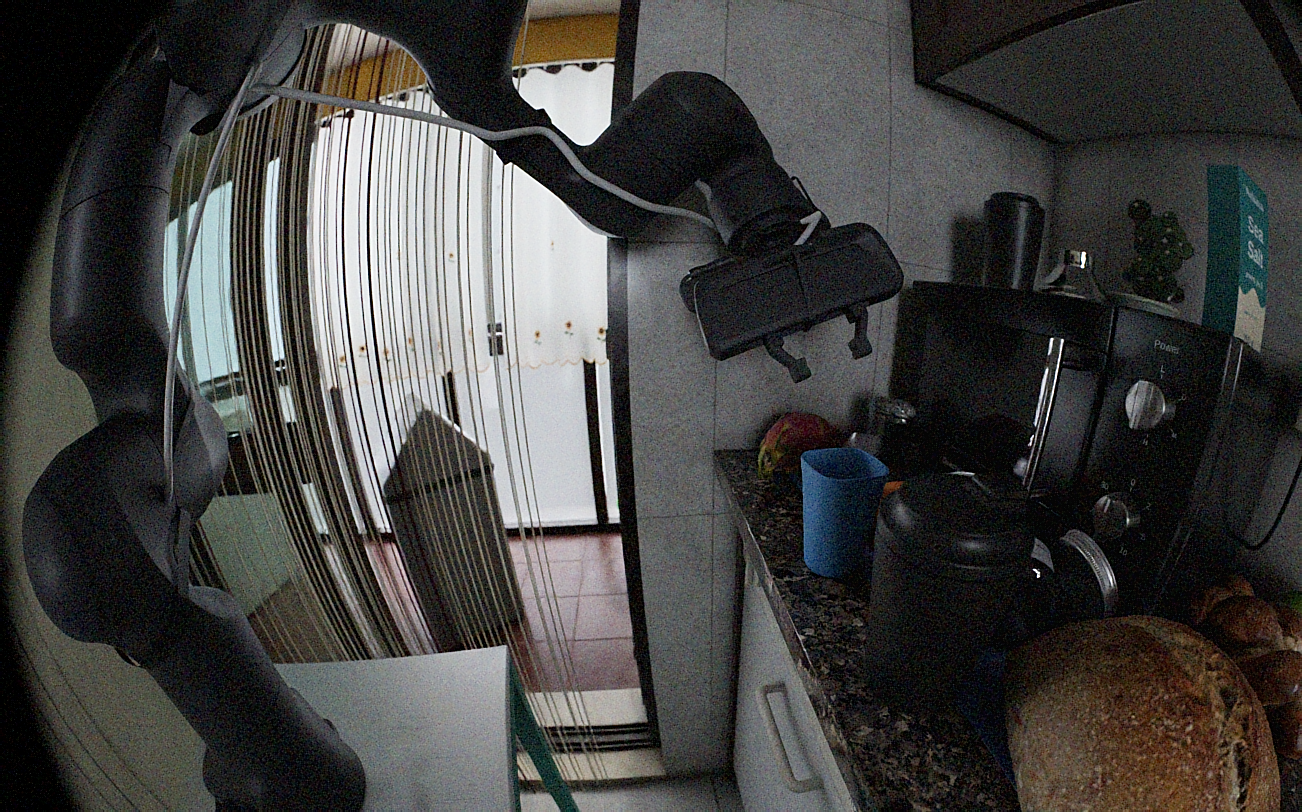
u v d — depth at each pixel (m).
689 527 0.703
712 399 0.626
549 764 0.564
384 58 0.288
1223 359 0.171
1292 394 0.233
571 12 1.127
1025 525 0.204
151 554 0.100
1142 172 0.382
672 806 0.927
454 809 0.282
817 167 0.516
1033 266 0.453
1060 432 0.341
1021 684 0.196
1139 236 0.431
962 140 0.521
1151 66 0.194
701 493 0.683
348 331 0.437
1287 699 0.115
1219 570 0.302
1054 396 0.308
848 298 0.374
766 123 0.479
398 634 0.844
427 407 1.103
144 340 0.092
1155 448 0.241
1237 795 0.066
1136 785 0.099
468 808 0.287
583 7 1.105
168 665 0.106
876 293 0.375
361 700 0.361
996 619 0.198
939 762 0.205
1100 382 0.290
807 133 0.493
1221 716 0.094
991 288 0.407
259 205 0.393
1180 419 0.216
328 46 0.319
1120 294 0.338
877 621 0.233
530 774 0.933
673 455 0.649
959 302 0.464
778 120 0.479
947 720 0.233
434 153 1.196
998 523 0.186
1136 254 0.448
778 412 0.654
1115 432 0.279
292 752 0.199
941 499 0.208
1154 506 0.243
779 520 0.465
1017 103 0.435
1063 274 0.453
